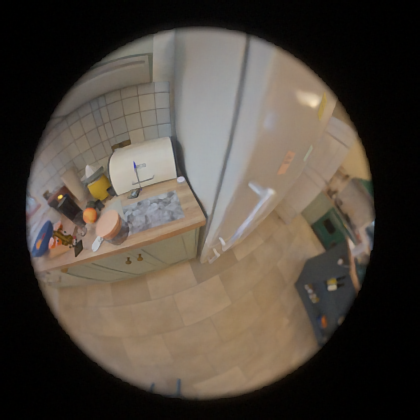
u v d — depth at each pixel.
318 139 0.148
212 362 0.314
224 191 0.220
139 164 0.362
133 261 0.418
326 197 0.942
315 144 0.168
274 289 0.811
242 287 0.876
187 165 0.447
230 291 0.854
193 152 0.325
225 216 0.260
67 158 0.189
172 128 0.495
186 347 0.438
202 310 0.722
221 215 0.268
